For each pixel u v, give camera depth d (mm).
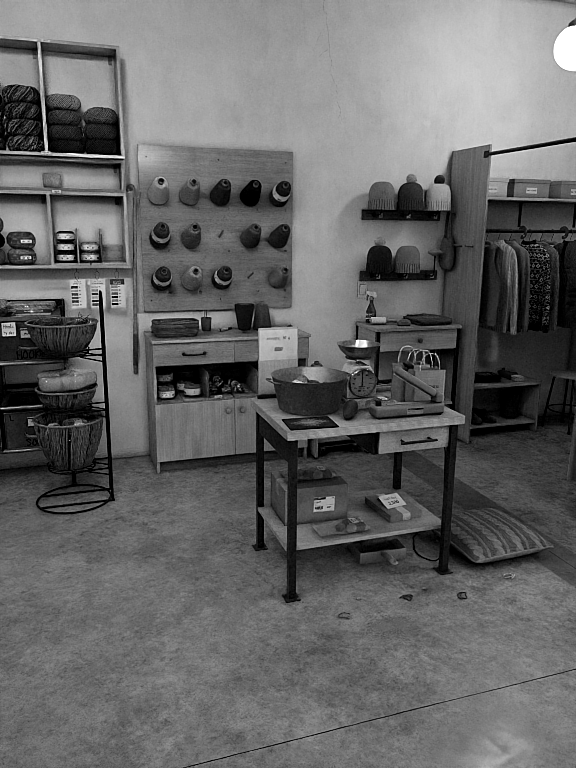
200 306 4318
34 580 2864
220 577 2904
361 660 2354
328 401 2759
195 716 2077
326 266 4572
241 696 2167
